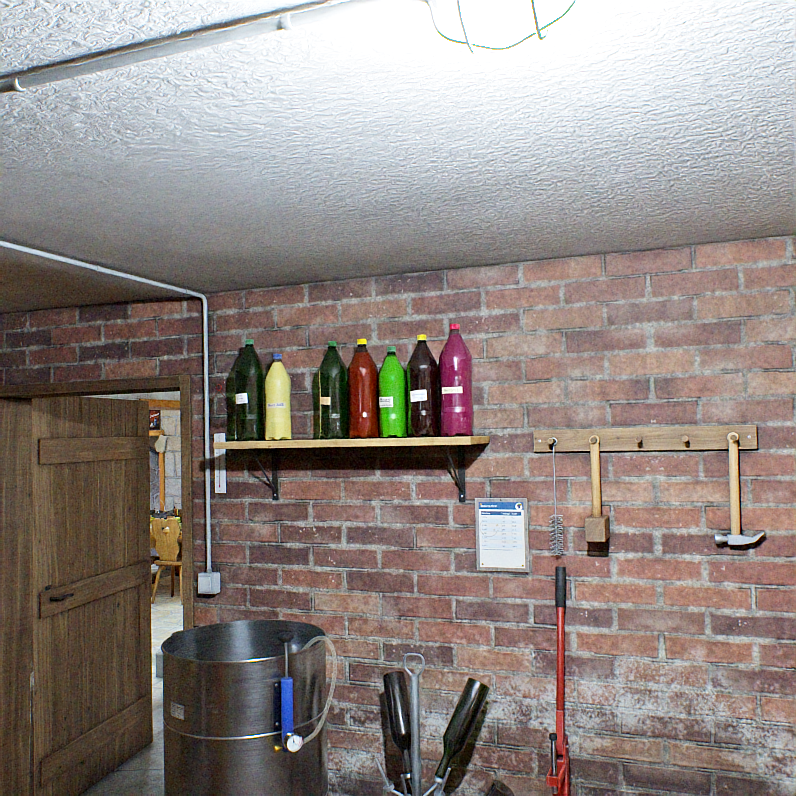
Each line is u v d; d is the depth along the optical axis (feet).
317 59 3.787
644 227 7.120
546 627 8.258
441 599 8.663
